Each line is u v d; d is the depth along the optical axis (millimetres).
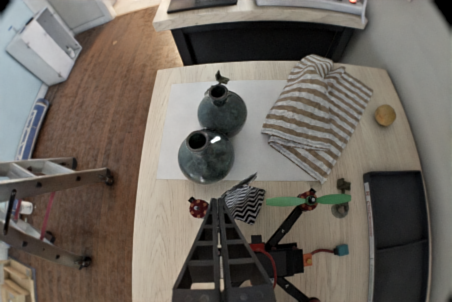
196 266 103
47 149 1373
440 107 240
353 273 266
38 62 1297
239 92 398
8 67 1094
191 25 490
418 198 280
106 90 1473
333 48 569
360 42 485
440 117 244
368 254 271
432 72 242
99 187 1194
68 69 1644
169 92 420
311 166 328
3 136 1159
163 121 397
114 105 1402
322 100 329
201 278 113
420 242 241
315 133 338
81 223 1127
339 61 648
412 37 269
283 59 688
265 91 392
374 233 264
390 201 289
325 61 385
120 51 1631
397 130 333
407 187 291
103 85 1501
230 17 465
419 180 281
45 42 1252
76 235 1104
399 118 341
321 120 340
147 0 1956
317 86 322
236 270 109
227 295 87
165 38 1597
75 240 1093
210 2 453
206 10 457
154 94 424
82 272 1019
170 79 433
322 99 328
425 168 297
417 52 269
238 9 444
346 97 365
